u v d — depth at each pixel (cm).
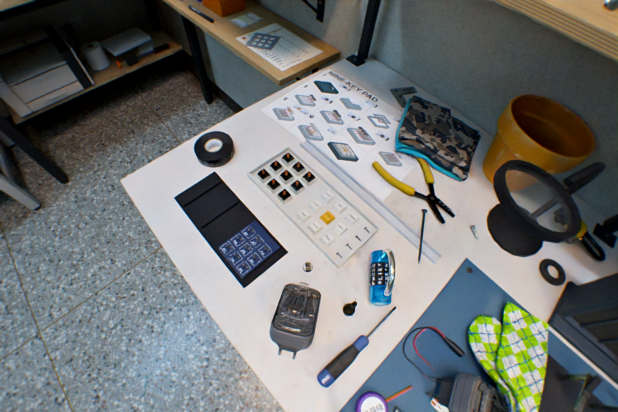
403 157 51.6
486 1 44.5
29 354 91.5
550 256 42.9
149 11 147.5
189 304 105.4
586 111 42.6
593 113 42.0
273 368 33.2
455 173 48.3
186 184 46.0
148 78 172.9
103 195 127.3
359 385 32.7
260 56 72.4
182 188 45.6
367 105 58.4
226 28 79.4
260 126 53.6
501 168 26.4
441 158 48.5
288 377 32.8
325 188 46.8
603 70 38.1
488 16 45.6
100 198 126.4
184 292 107.5
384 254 37.2
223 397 90.2
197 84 171.4
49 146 140.7
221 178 47.0
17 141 102.8
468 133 55.0
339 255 40.7
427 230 44.2
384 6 58.9
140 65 138.9
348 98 59.2
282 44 75.9
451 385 30.1
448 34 52.5
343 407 31.2
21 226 116.4
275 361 33.6
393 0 56.6
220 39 76.9
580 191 49.9
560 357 34.9
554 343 35.8
